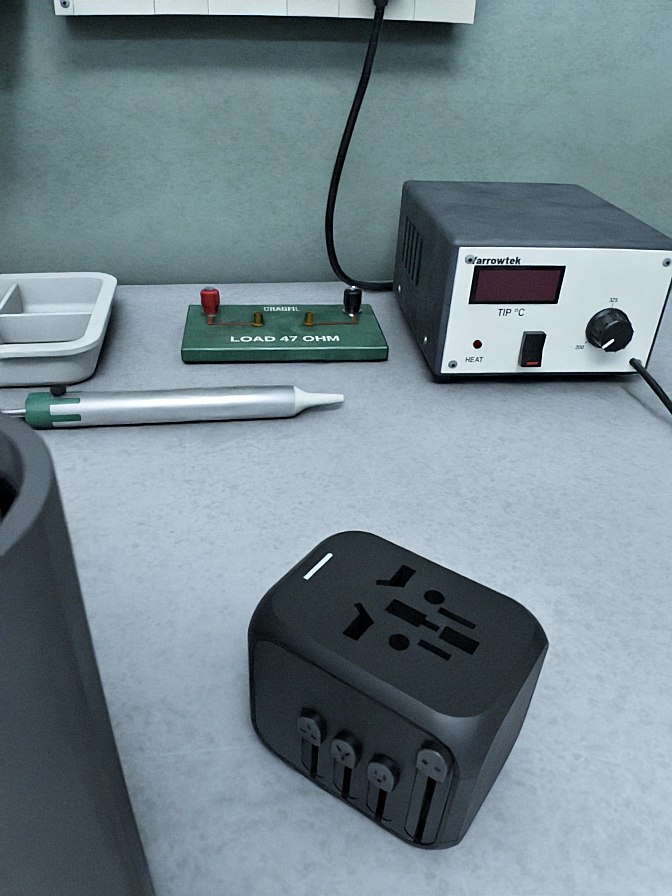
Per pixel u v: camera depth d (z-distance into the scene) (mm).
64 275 472
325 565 190
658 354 455
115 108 484
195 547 279
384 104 507
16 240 523
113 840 83
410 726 154
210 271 558
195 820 185
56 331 432
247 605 253
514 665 163
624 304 379
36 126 482
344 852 178
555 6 484
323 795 192
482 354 390
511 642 169
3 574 54
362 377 414
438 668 162
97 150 497
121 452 337
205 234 541
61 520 64
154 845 178
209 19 461
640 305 380
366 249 566
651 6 492
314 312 470
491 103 517
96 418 349
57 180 504
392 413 378
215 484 317
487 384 411
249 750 204
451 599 181
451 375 398
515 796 193
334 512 301
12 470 71
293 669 173
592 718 215
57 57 460
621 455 348
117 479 318
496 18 484
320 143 516
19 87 467
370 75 495
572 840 181
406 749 159
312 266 567
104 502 303
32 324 427
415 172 537
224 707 216
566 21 490
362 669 161
